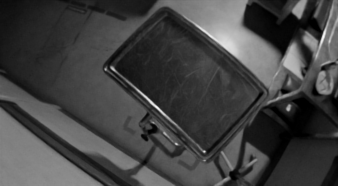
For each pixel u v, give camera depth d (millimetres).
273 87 1191
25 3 1727
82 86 1688
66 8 1645
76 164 818
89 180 774
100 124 1691
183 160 1600
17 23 1765
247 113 588
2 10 1797
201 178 1589
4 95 1049
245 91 603
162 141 1615
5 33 1807
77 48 1664
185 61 627
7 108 868
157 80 650
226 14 1405
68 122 1446
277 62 1375
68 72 1700
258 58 1405
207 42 597
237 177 1333
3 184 433
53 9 1671
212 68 614
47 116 1256
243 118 592
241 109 612
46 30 1705
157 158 1635
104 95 1661
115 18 1576
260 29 1366
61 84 1723
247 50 1414
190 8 1454
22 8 1739
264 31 1361
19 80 1809
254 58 1411
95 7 1595
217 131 633
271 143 1459
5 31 1805
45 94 1763
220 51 586
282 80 1172
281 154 1367
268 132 1455
